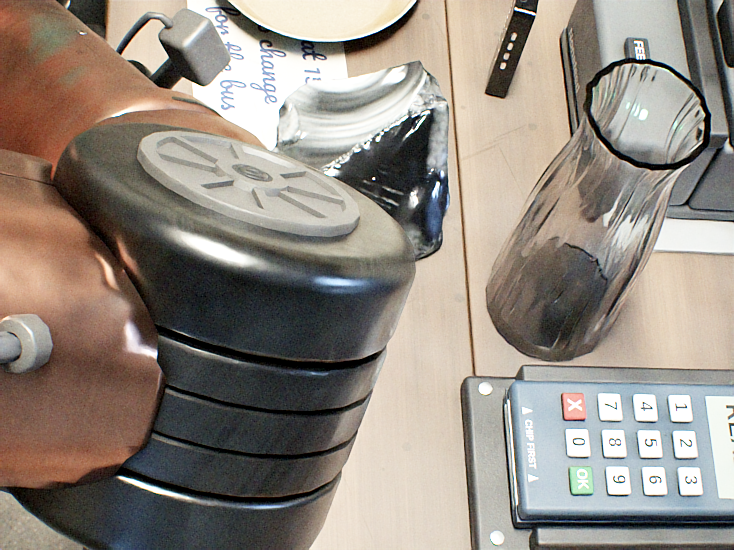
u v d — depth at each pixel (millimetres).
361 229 409
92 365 364
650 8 1001
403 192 983
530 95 1061
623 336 986
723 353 991
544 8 1098
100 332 364
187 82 1024
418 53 1063
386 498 913
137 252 370
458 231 1003
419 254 987
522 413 905
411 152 983
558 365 937
